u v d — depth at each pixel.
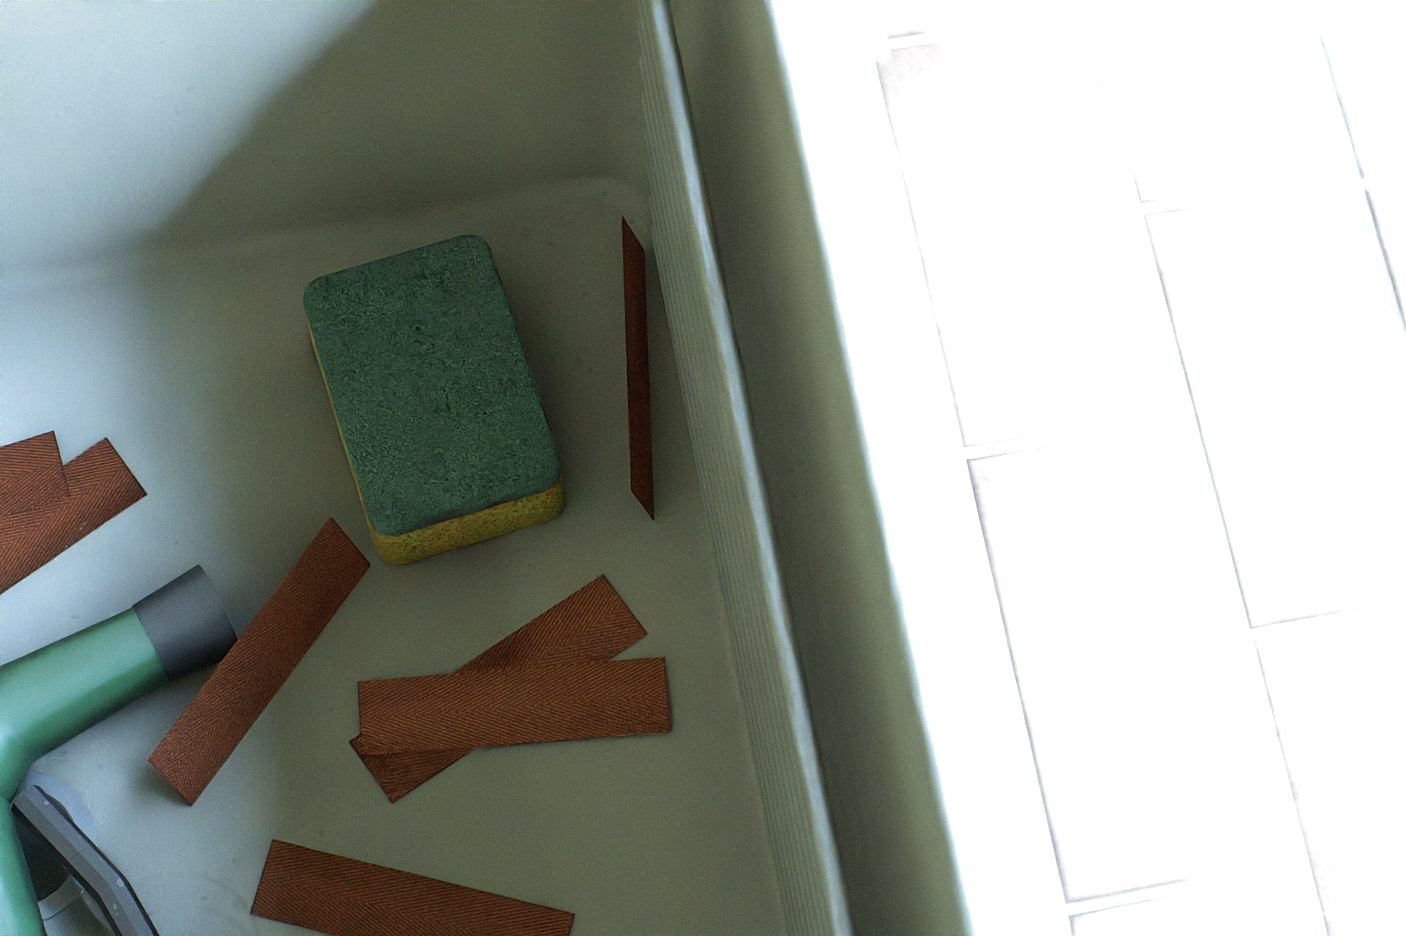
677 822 1.088
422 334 1.124
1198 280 1.833
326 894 1.076
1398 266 1.837
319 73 1.100
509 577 1.123
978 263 1.836
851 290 0.879
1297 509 1.777
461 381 1.117
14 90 1.077
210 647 1.088
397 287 1.131
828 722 0.959
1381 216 1.849
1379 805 1.709
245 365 1.154
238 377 1.153
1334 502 1.779
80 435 1.143
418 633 1.114
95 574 1.122
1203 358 1.813
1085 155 1.864
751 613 0.950
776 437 0.985
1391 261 1.838
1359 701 1.733
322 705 1.104
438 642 1.113
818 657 0.961
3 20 1.045
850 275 0.881
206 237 1.168
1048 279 1.832
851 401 0.869
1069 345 1.816
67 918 1.073
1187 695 1.734
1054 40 1.895
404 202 1.173
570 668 1.107
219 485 1.136
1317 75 1.887
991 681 0.835
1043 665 1.740
